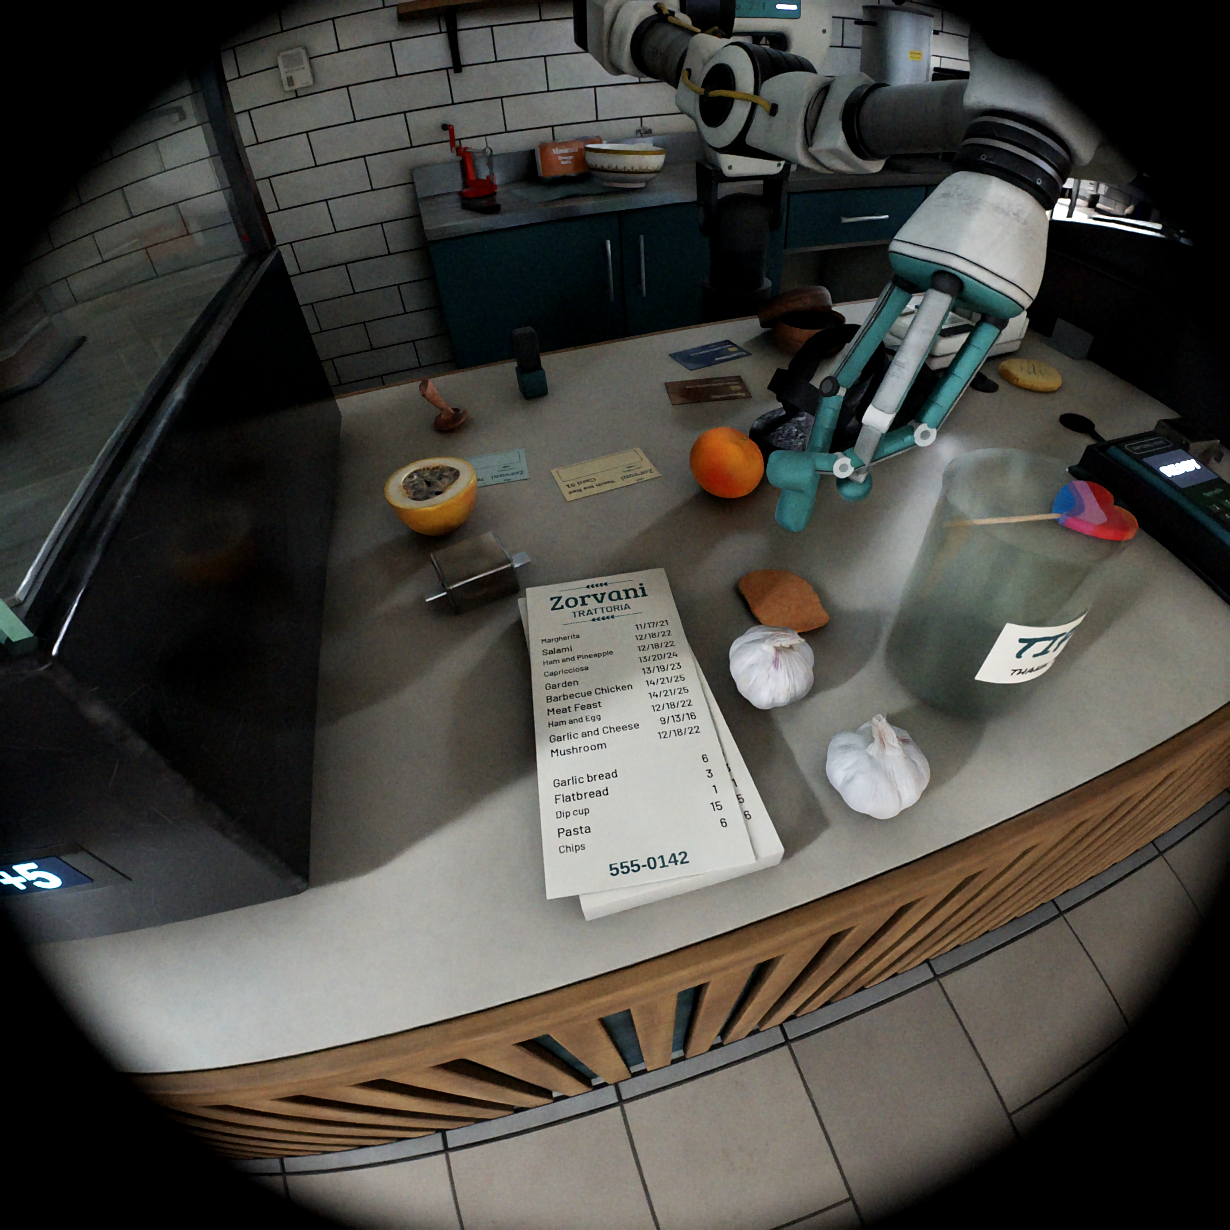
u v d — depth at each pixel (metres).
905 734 0.294
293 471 0.419
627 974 0.259
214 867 0.238
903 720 0.341
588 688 0.350
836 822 0.302
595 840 0.286
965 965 0.995
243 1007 0.253
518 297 1.631
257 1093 0.237
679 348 0.728
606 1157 0.842
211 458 0.288
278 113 1.534
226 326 0.344
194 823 0.214
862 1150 0.811
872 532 0.459
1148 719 0.322
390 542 0.495
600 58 0.685
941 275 0.279
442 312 2.091
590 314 1.720
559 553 0.469
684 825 0.288
